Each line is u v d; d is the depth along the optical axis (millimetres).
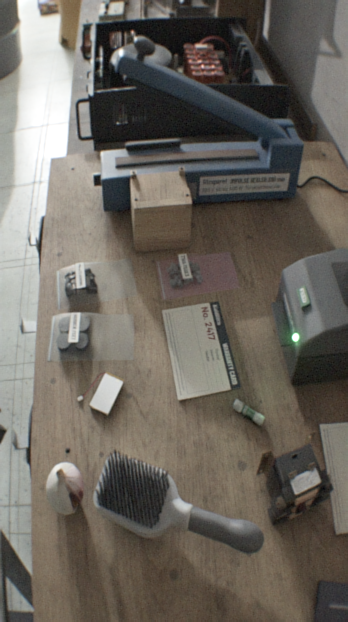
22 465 1597
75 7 3288
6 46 3132
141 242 925
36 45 3602
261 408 754
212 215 1010
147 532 598
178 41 1569
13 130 2806
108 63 1467
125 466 641
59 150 2668
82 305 859
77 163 1103
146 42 814
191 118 1273
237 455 707
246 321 853
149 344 816
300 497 604
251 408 753
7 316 1969
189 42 1578
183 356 802
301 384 771
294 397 767
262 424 738
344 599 567
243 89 1238
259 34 1655
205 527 599
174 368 788
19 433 1667
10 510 1497
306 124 1337
